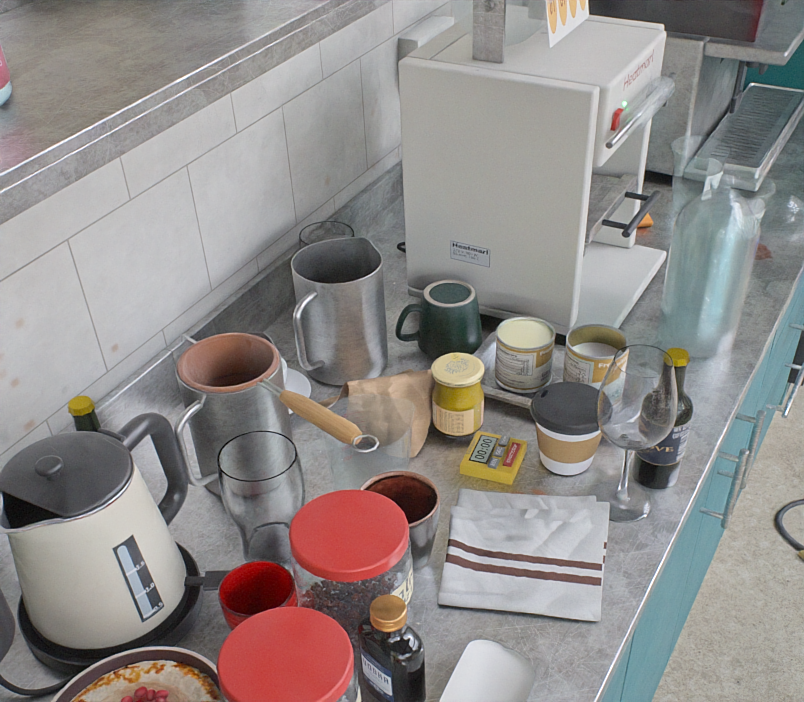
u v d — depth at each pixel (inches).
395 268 62.39
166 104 30.35
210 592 42.27
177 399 52.12
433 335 53.95
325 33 36.63
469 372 47.20
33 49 33.01
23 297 41.30
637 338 55.75
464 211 53.32
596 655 39.17
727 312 57.48
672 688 75.59
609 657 39.08
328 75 56.20
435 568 42.94
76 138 27.60
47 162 26.95
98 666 37.79
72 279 43.46
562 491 46.40
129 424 39.18
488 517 44.97
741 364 53.59
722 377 52.75
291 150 55.24
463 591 41.40
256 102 51.13
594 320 55.31
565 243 51.55
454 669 38.86
